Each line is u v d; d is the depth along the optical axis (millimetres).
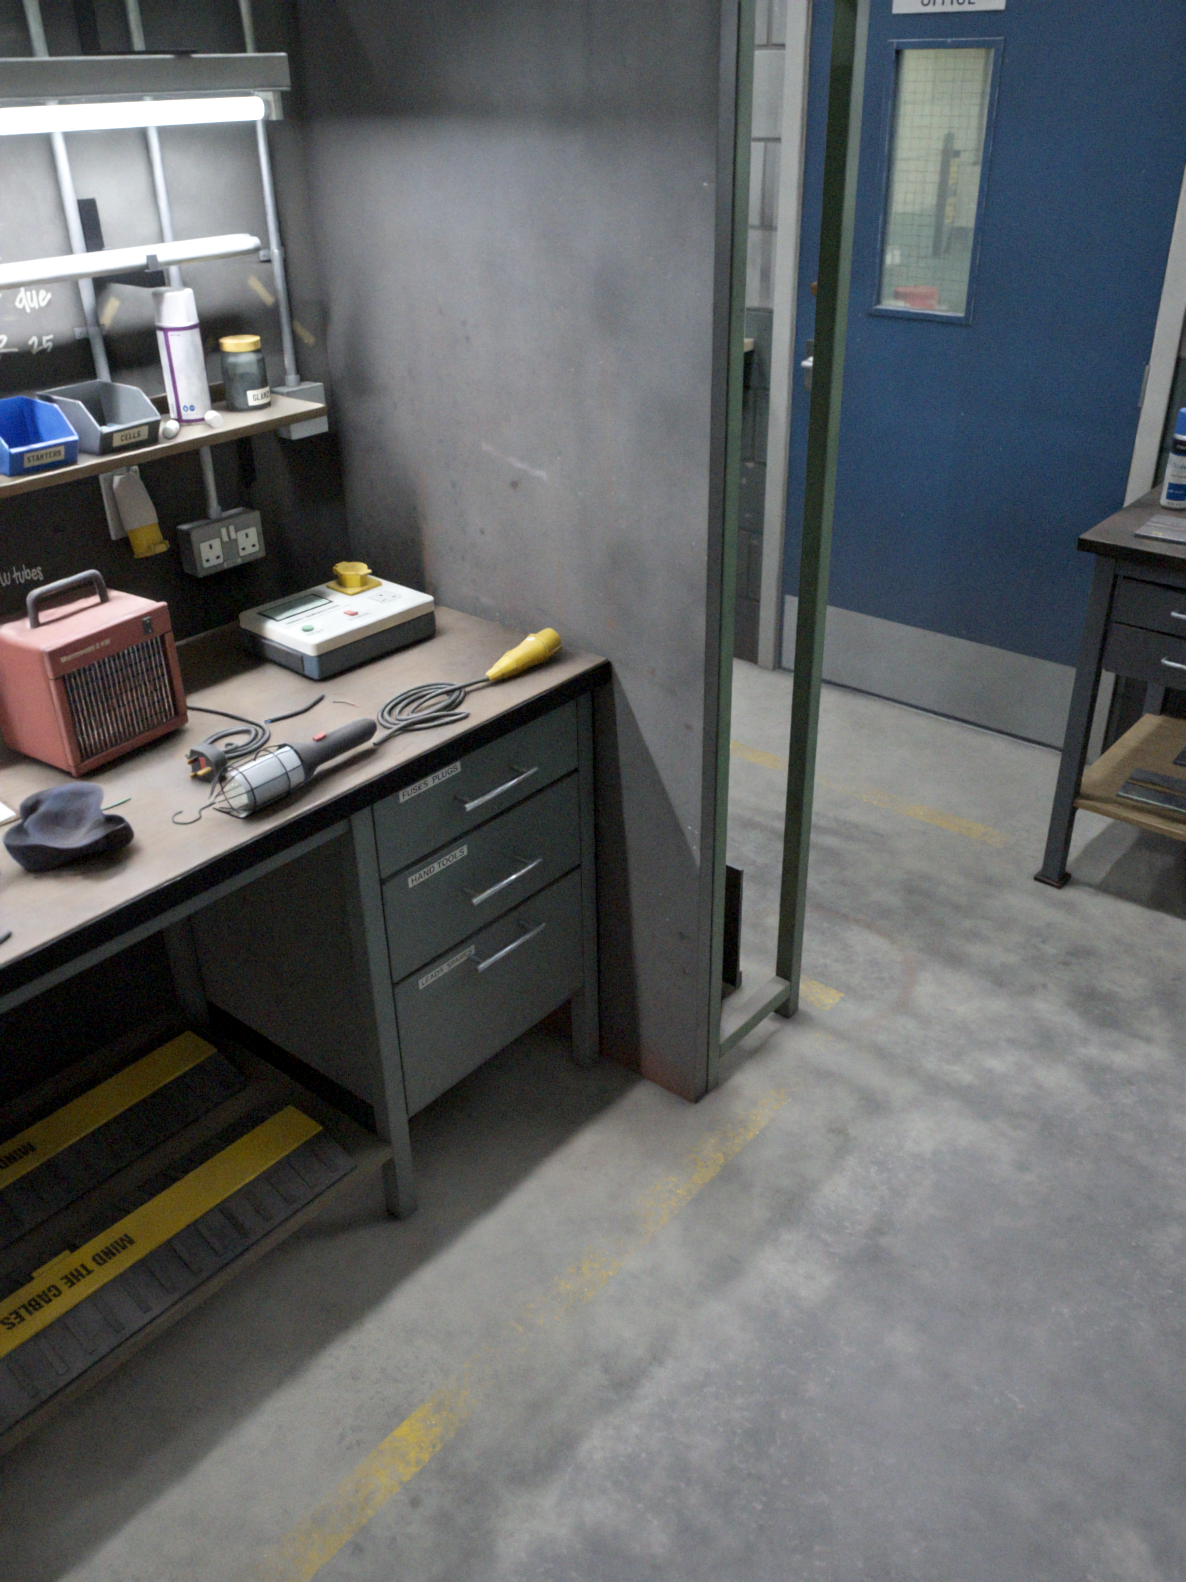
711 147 1778
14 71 1660
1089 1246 2280
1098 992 2885
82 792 1785
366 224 2243
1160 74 3027
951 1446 1960
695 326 1904
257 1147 2201
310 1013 2355
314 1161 2200
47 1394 1845
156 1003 2585
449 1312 2184
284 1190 2148
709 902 2396
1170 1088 2618
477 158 2038
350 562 2626
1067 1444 1960
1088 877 3281
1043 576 3676
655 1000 2552
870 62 3435
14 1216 2113
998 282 3443
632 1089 2643
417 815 2058
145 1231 2048
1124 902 3184
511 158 1997
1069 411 3454
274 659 2244
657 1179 2432
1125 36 3042
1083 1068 2673
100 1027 2498
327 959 2239
